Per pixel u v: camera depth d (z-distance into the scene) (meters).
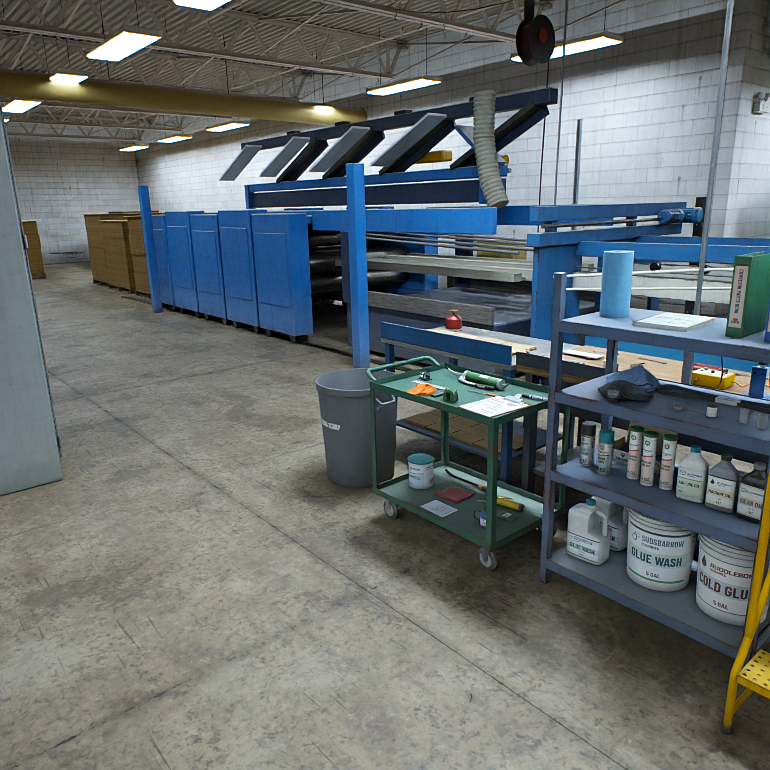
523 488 3.959
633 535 2.836
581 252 6.106
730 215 8.957
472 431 4.538
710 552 2.572
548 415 2.913
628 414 2.602
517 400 3.279
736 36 8.348
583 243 6.071
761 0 8.324
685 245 5.348
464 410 3.087
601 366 3.662
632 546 2.856
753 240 5.947
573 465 3.008
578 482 2.857
